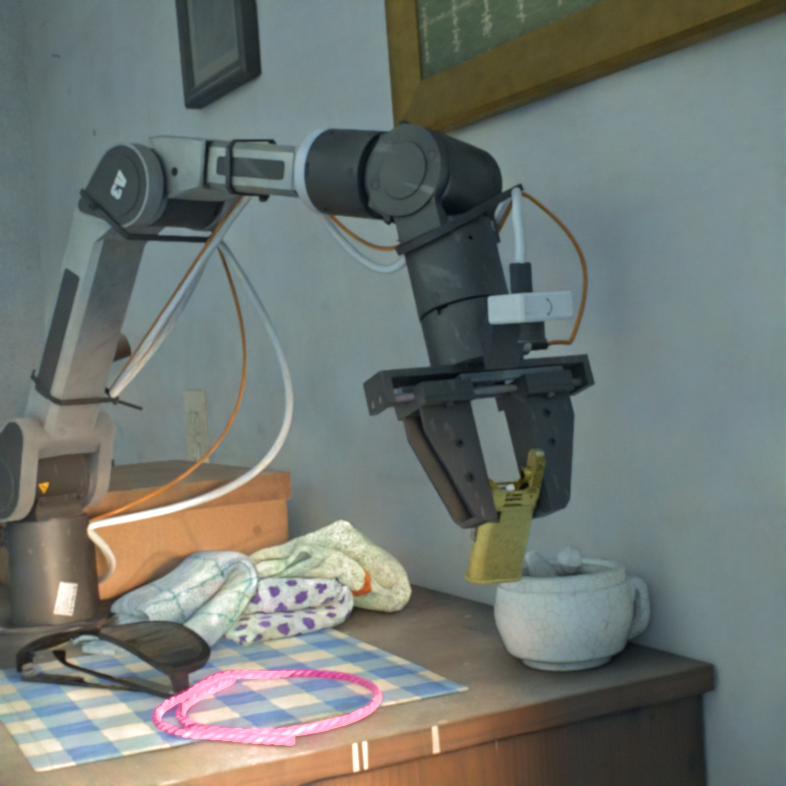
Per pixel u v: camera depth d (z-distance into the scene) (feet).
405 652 3.011
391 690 2.669
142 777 2.215
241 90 4.864
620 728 2.680
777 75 2.481
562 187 3.118
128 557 3.987
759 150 2.537
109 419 3.659
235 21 4.701
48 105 7.451
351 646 3.089
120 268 3.387
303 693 2.688
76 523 3.582
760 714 2.645
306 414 4.545
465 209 2.701
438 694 2.615
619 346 2.967
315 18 4.257
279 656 3.034
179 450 5.805
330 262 4.287
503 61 3.195
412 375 2.508
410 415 2.552
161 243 5.824
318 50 4.254
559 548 3.235
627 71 2.873
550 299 2.406
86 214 3.216
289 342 4.633
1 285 7.781
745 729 2.687
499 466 3.455
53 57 7.276
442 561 3.764
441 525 3.754
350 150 2.758
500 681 2.696
